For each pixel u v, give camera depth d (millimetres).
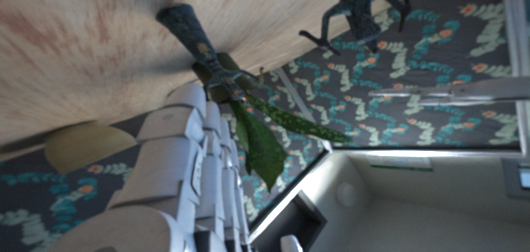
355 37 117
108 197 541
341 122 1052
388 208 1603
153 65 249
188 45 159
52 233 467
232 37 270
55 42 132
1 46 116
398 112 820
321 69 900
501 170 982
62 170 361
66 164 356
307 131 405
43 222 460
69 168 358
